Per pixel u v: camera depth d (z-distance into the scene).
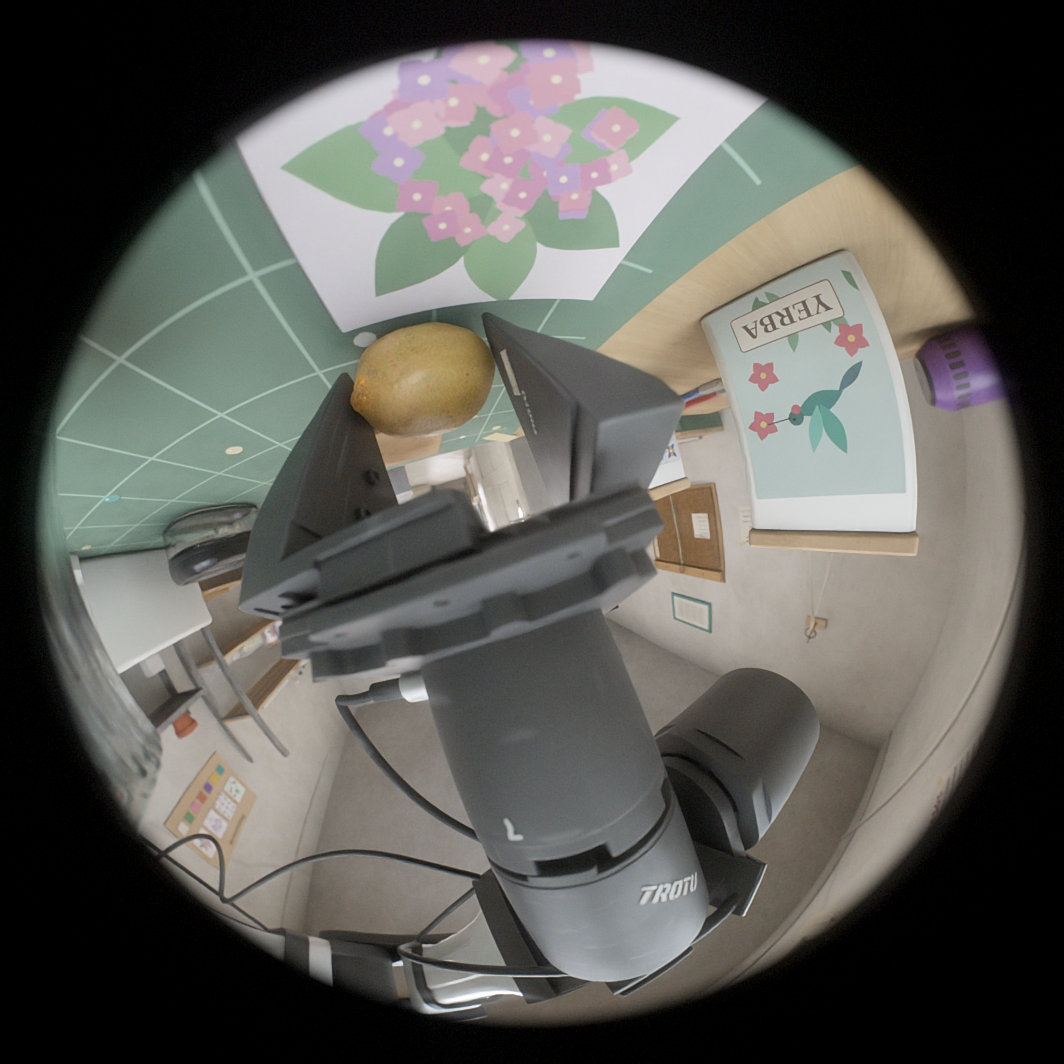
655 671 1.705
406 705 2.007
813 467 0.082
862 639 0.531
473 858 0.670
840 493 0.073
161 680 0.352
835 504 0.077
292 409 0.084
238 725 0.678
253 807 0.438
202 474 0.078
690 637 1.607
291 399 0.077
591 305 0.086
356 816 0.862
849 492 0.069
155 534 0.082
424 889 0.482
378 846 0.687
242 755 0.590
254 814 0.413
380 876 0.509
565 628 0.051
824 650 0.709
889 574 0.426
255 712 0.676
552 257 0.051
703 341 0.134
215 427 0.059
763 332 0.077
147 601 0.076
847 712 0.547
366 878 0.478
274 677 1.017
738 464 0.989
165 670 0.384
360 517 0.064
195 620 0.127
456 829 0.056
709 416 0.938
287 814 0.589
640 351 0.145
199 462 0.068
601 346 0.131
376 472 0.077
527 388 0.063
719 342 0.100
